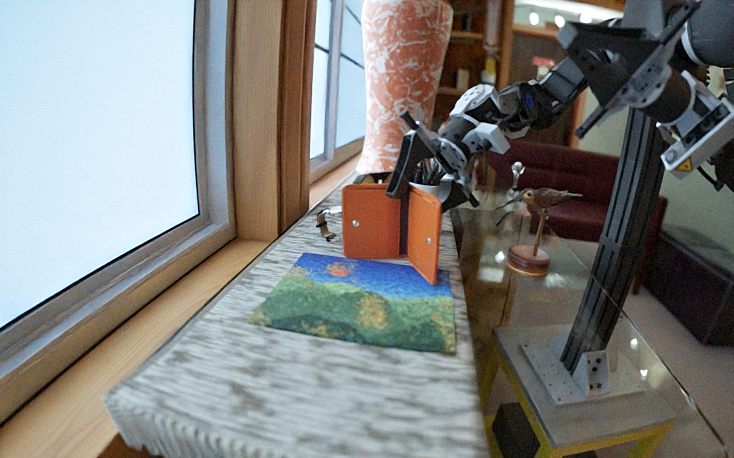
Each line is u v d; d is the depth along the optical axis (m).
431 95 0.985
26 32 0.232
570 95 0.609
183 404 0.223
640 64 0.254
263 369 0.281
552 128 4.031
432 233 0.414
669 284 1.837
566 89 0.609
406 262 0.508
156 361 0.266
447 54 2.717
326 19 1.165
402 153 0.461
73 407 0.248
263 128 0.589
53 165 0.302
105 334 0.351
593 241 1.942
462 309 0.397
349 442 0.213
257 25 0.528
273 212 0.640
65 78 0.295
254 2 0.515
